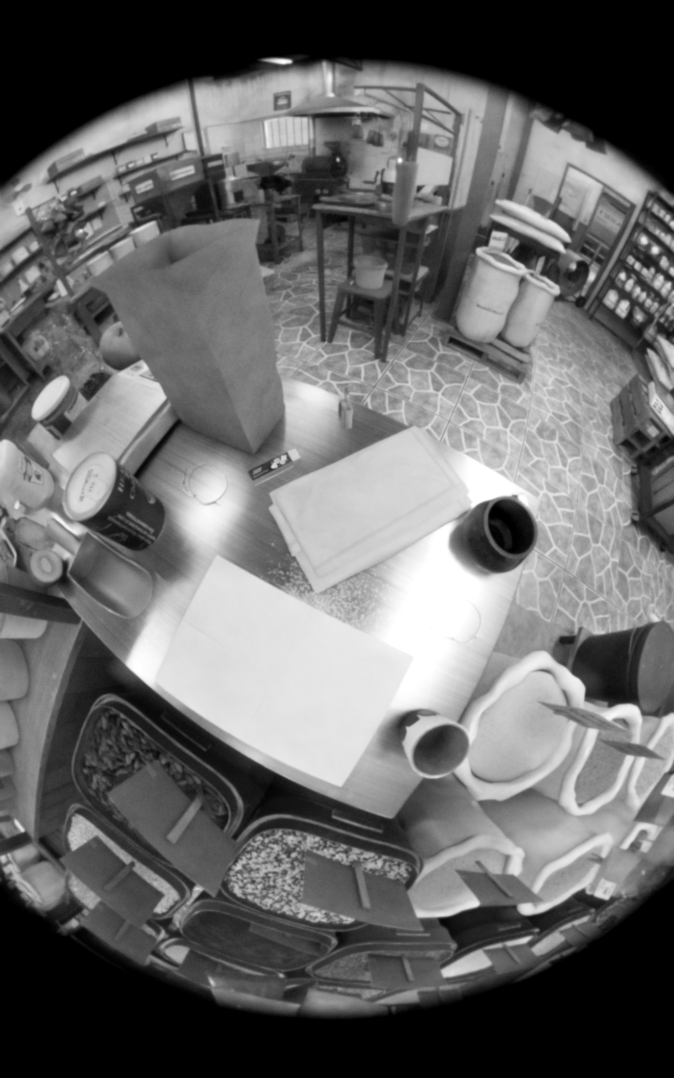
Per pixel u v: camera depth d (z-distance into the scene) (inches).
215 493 13.82
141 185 25.44
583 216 73.27
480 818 20.24
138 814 8.74
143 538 12.21
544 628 42.43
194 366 9.08
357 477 13.60
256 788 35.44
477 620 12.10
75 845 10.20
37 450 15.12
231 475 14.09
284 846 13.32
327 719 10.95
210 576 12.65
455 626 12.05
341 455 14.36
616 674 23.92
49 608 14.55
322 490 13.38
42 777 13.45
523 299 49.32
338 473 13.59
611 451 59.58
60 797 16.14
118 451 12.63
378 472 13.69
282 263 84.23
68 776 18.12
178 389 11.20
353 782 10.08
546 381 65.77
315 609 12.28
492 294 47.28
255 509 13.57
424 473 13.70
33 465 11.32
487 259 39.83
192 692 11.16
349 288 50.96
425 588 12.54
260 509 13.57
